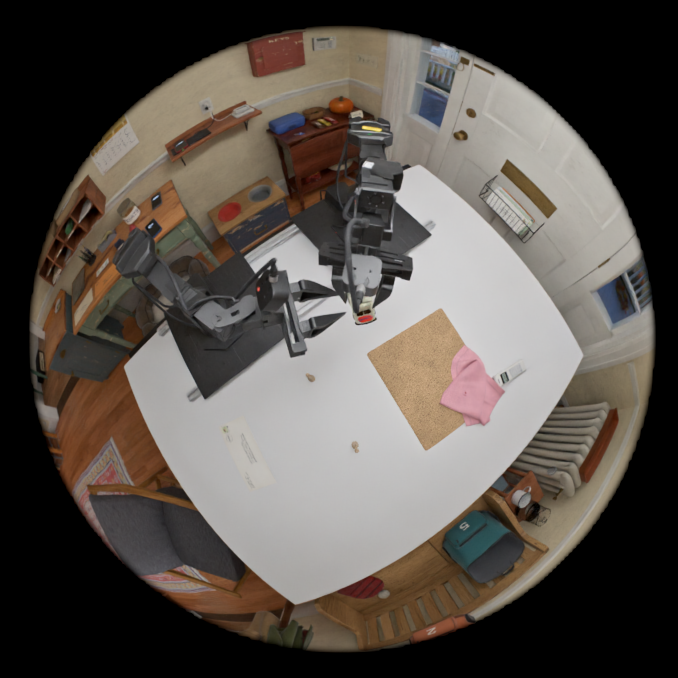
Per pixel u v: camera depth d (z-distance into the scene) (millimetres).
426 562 909
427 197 970
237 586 825
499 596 452
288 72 874
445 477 716
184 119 809
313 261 892
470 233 927
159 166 978
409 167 1023
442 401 761
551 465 876
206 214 1589
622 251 493
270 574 622
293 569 633
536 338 821
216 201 1551
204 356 778
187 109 755
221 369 768
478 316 842
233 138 1171
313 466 733
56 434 1367
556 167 609
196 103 756
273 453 742
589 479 615
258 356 778
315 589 607
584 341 1040
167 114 688
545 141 552
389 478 722
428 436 749
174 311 818
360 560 646
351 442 751
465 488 703
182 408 772
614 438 686
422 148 1296
